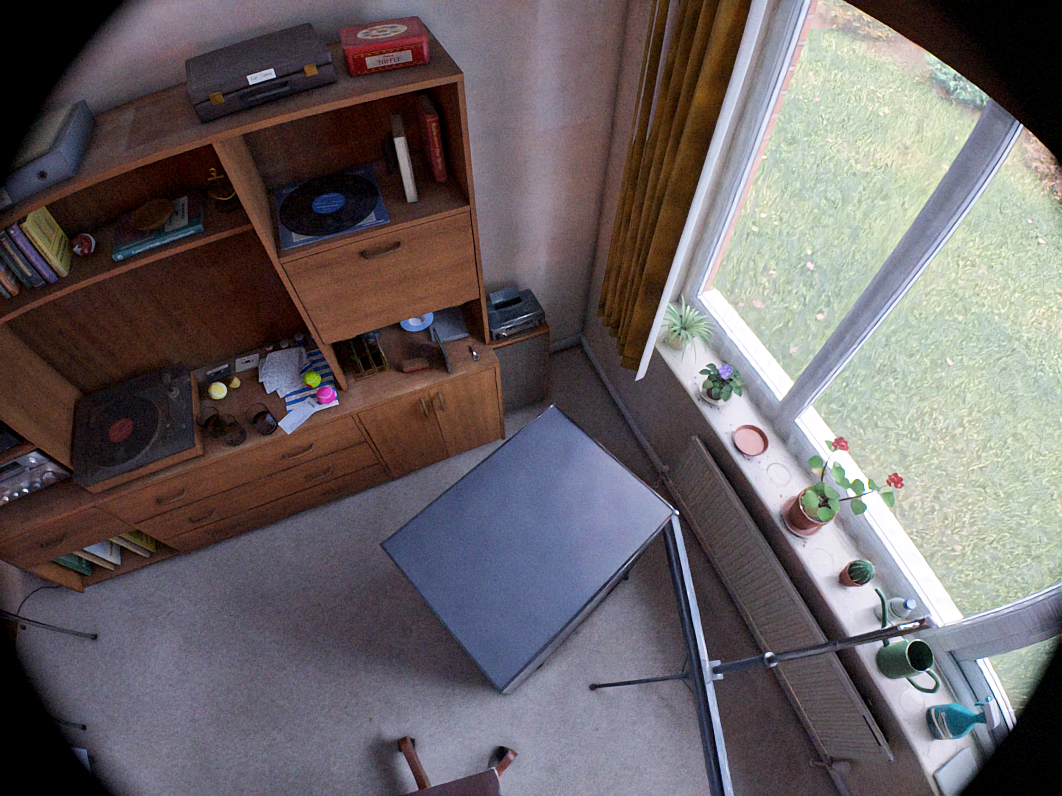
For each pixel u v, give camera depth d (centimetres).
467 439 238.2
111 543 213.0
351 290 152.5
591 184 204.4
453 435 229.8
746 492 184.3
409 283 159.7
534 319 220.2
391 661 205.9
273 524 236.3
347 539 233.3
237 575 222.9
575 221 217.7
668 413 222.7
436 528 150.8
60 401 161.4
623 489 157.9
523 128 171.7
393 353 198.6
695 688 150.9
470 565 145.1
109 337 164.4
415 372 193.9
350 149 150.9
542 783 182.8
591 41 154.3
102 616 209.3
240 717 191.5
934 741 121.3
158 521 189.4
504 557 146.4
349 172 153.4
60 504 162.2
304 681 200.4
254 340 195.5
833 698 158.3
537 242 218.8
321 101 106.4
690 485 212.8
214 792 175.1
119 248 124.8
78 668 195.5
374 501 243.4
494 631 135.7
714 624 214.7
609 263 186.1
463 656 207.6
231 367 194.6
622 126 178.1
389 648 208.6
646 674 204.2
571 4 142.0
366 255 142.1
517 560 146.0
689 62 106.9
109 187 126.6
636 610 218.0
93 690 191.2
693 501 214.8
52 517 159.4
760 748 188.2
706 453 190.9
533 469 161.2
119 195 129.8
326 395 180.6
